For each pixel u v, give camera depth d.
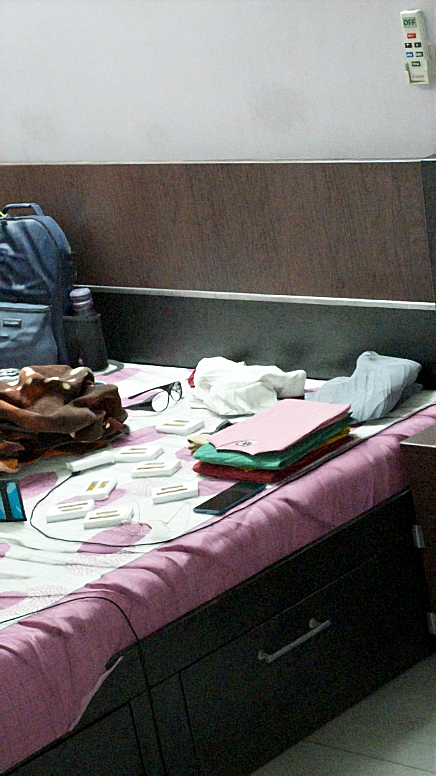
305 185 4.989
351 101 4.892
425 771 4.176
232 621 4.221
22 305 5.487
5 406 4.768
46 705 3.872
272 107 5.071
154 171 5.339
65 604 4.014
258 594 4.270
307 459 4.531
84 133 5.568
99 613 4.004
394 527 4.563
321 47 4.903
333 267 4.988
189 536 4.245
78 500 4.590
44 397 4.857
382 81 4.809
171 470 4.634
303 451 4.513
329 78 4.916
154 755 4.089
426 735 4.325
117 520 4.387
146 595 4.075
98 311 5.627
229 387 5.011
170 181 5.306
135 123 5.420
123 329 5.580
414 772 4.181
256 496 4.401
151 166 5.343
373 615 4.531
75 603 4.010
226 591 4.221
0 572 4.225
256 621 4.271
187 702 4.144
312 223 5.001
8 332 5.451
